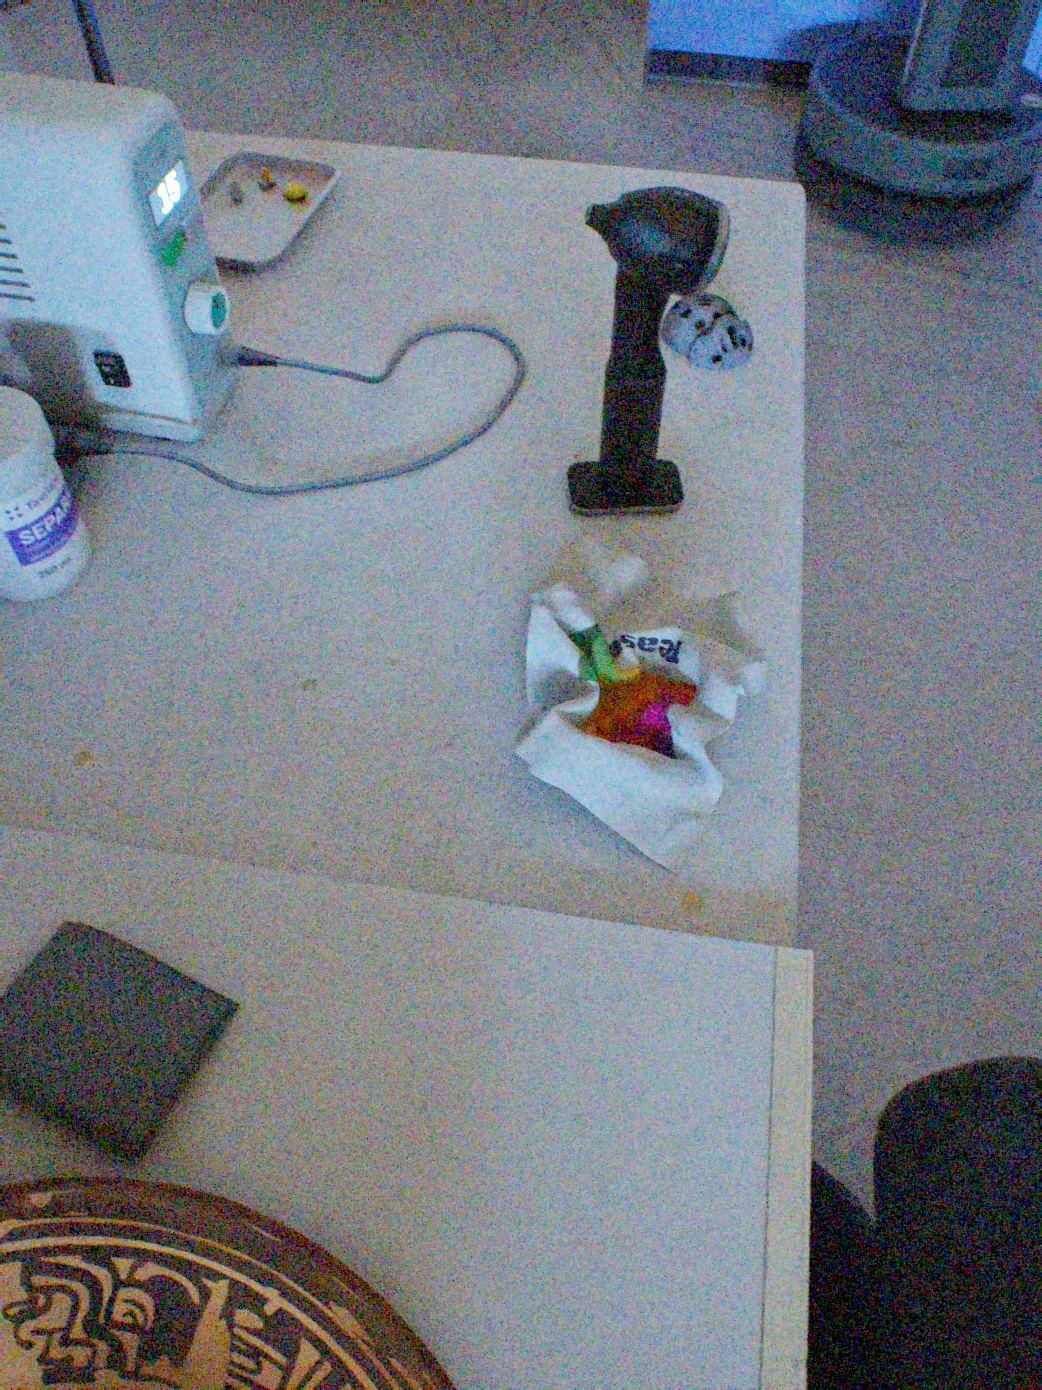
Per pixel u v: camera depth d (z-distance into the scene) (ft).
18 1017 1.454
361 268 2.619
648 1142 1.414
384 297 2.548
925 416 6.518
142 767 1.773
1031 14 6.601
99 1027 1.443
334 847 1.689
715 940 1.582
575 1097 1.448
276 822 1.714
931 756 5.070
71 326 2.015
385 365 2.396
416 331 2.470
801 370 2.411
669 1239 1.345
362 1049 1.484
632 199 1.659
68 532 1.936
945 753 5.080
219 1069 1.466
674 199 1.654
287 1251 1.203
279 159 2.842
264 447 2.234
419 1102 1.443
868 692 5.288
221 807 1.730
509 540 2.081
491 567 2.039
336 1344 1.166
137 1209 1.230
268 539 2.079
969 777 5.002
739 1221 1.357
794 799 1.754
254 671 1.891
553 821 1.719
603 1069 1.471
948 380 6.726
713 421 2.292
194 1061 1.441
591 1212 1.363
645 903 1.637
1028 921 4.577
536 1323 1.289
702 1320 1.291
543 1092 1.452
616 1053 1.484
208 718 1.831
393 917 1.601
